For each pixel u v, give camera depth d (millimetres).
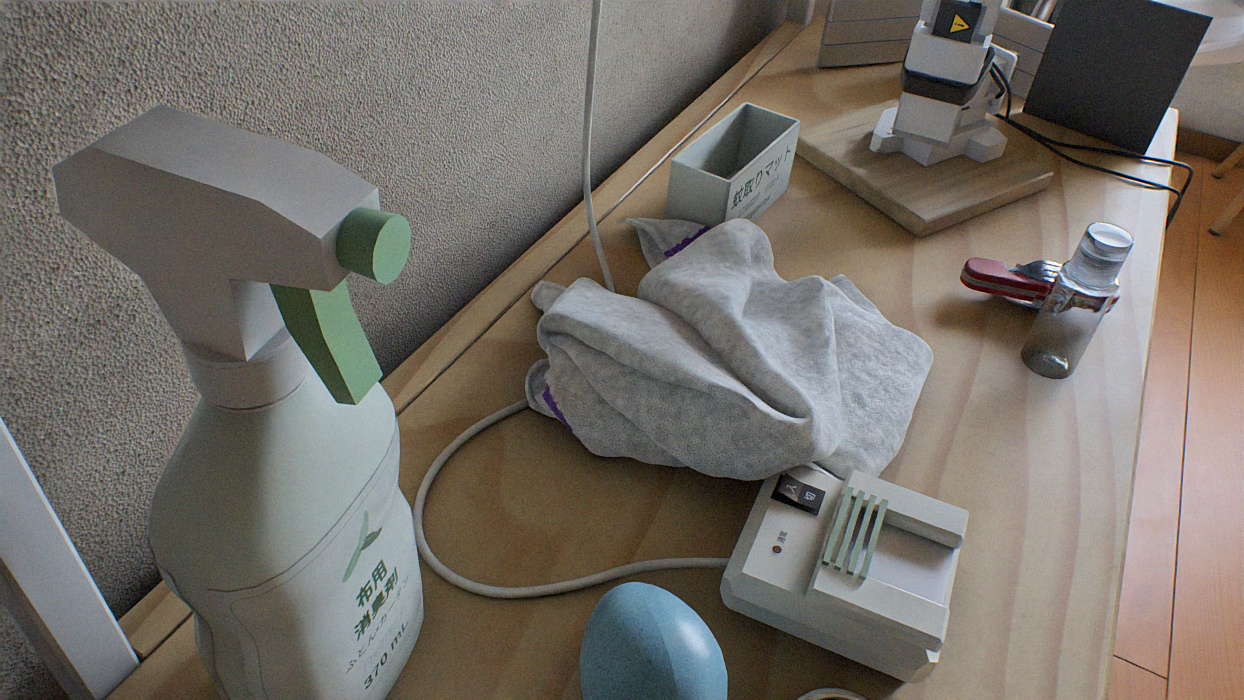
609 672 345
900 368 536
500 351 552
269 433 271
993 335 598
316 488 284
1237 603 1299
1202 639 1249
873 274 640
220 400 263
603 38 667
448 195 558
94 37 317
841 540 413
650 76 770
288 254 219
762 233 622
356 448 300
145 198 225
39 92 306
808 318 545
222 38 366
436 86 506
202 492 269
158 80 346
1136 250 689
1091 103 813
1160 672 1206
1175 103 2311
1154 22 751
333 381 254
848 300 577
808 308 552
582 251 636
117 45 326
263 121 402
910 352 548
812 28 976
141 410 398
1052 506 490
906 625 382
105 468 391
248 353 253
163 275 242
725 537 459
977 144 737
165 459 422
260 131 402
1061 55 809
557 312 515
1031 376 570
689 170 617
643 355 478
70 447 371
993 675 411
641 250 642
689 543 455
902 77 674
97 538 402
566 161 686
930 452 514
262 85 393
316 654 316
